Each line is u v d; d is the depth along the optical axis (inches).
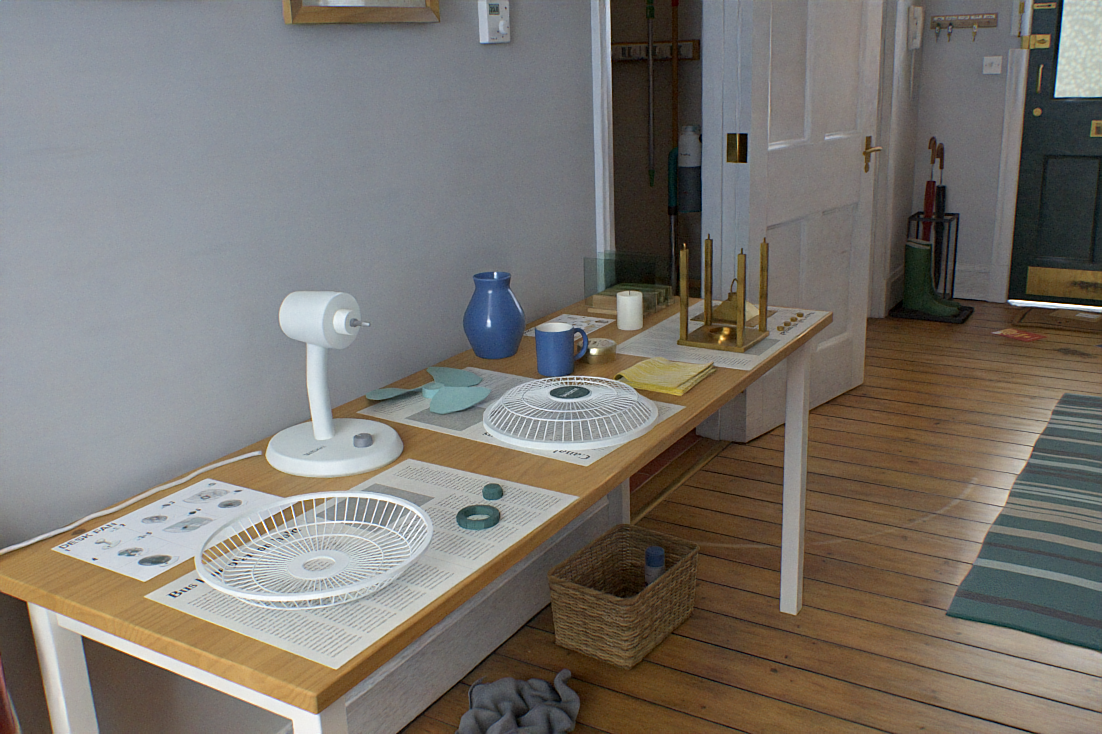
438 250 90.48
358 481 66.06
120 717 68.03
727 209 146.71
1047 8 209.38
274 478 67.04
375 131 81.92
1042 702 93.40
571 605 102.02
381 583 53.28
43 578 55.25
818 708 93.81
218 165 69.41
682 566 104.82
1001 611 107.85
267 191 73.28
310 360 68.90
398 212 85.41
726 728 91.59
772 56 143.48
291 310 67.43
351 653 47.21
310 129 76.04
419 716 94.79
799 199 153.64
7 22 56.33
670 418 74.83
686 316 91.60
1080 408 163.46
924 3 220.90
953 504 132.73
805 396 102.50
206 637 49.04
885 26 203.94
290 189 75.09
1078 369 182.26
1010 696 94.41
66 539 59.65
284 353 76.51
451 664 98.23
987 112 220.17
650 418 73.52
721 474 144.58
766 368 87.31
